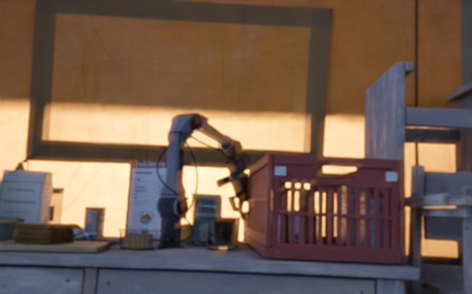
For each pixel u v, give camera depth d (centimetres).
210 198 154.7
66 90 194.5
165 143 192.7
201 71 197.0
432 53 201.8
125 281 115.8
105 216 189.1
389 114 161.9
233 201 174.2
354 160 123.5
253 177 163.4
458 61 201.5
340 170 194.2
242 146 178.8
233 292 116.1
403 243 121.0
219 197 154.9
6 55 197.1
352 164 123.3
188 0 202.1
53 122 192.8
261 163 135.8
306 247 119.6
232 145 173.3
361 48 201.2
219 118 194.6
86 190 190.4
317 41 199.8
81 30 198.0
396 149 153.4
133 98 194.7
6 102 194.5
